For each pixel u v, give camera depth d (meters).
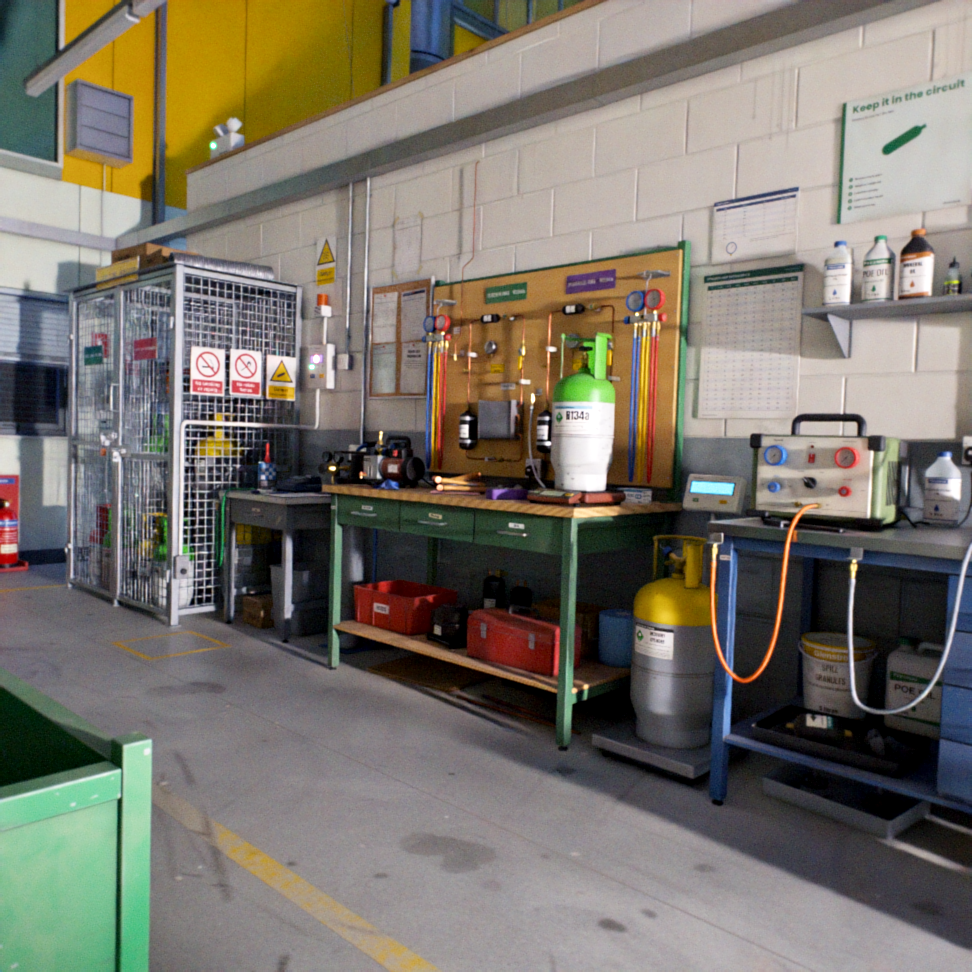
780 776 2.711
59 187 6.633
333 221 4.996
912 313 2.748
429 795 2.554
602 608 3.582
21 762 1.395
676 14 3.391
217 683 3.638
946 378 2.723
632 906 1.971
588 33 3.695
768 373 3.132
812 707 2.743
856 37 2.907
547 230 3.866
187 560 4.669
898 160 2.812
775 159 3.112
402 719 3.244
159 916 1.869
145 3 4.221
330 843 2.231
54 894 1.041
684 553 2.984
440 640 3.555
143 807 1.105
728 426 3.252
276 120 7.988
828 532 2.298
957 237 2.696
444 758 2.857
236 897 1.955
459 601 4.287
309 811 2.418
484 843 2.258
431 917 1.899
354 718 3.238
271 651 4.210
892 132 2.824
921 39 2.765
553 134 3.837
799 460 2.522
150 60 7.097
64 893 1.049
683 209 3.379
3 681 1.437
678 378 3.336
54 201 6.612
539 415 3.698
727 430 3.255
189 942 1.776
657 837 2.325
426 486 3.957
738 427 3.223
